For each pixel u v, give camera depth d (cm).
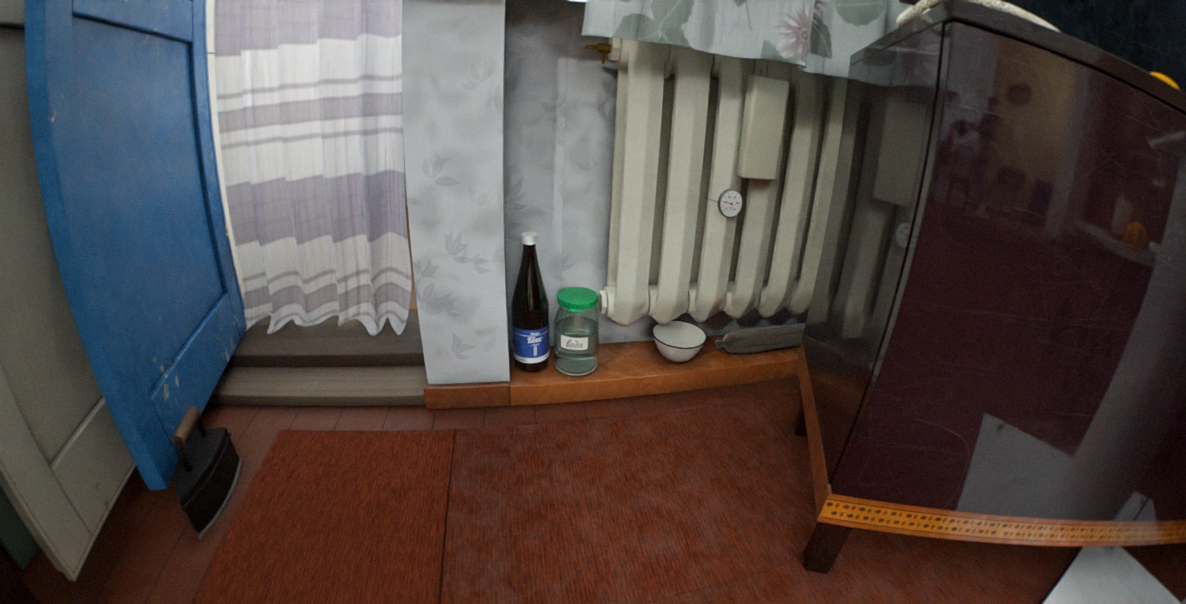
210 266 80.1
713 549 60.2
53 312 35.5
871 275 46.9
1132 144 22.9
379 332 103.5
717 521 65.2
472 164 73.5
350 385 87.6
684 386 99.2
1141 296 26.0
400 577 51.9
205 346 72.1
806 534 61.8
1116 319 28.0
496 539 60.3
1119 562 39.4
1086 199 26.8
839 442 48.1
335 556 52.6
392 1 89.0
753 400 96.0
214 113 98.6
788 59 61.7
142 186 52.1
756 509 67.3
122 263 46.0
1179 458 26.3
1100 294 28.4
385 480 68.0
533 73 82.4
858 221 54.8
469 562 56.0
